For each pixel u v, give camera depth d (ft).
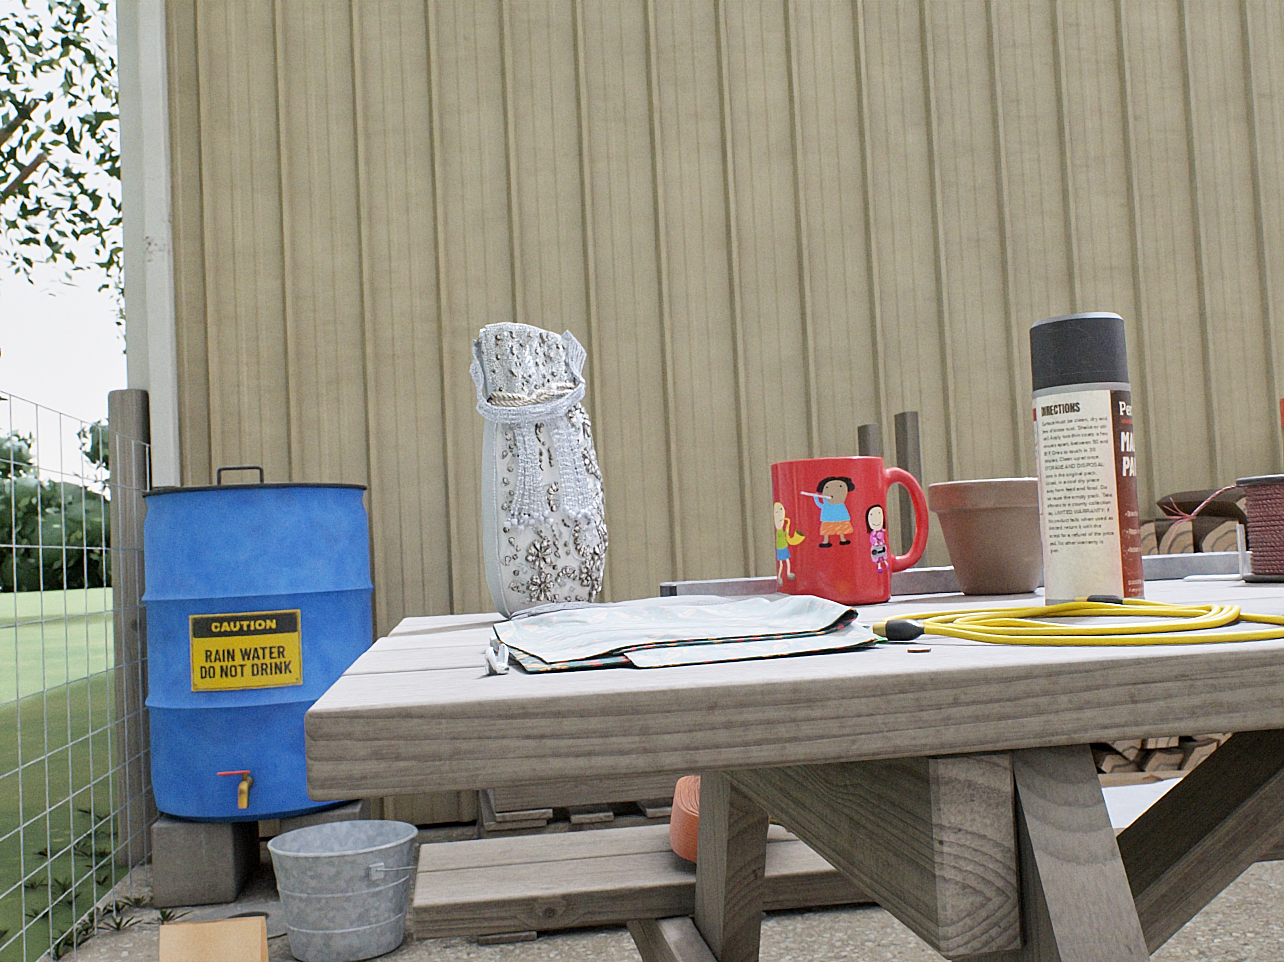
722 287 12.993
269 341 12.311
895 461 13.155
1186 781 3.157
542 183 12.778
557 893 4.432
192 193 12.284
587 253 12.758
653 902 4.474
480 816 10.128
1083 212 13.613
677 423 12.844
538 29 12.867
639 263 12.880
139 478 11.608
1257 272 13.869
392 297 12.496
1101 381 2.779
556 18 12.900
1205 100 13.895
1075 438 2.783
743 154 13.104
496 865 4.880
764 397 12.985
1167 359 13.648
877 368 13.135
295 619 9.951
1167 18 13.884
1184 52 13.851
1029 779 1.794
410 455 12.444
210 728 9.788
